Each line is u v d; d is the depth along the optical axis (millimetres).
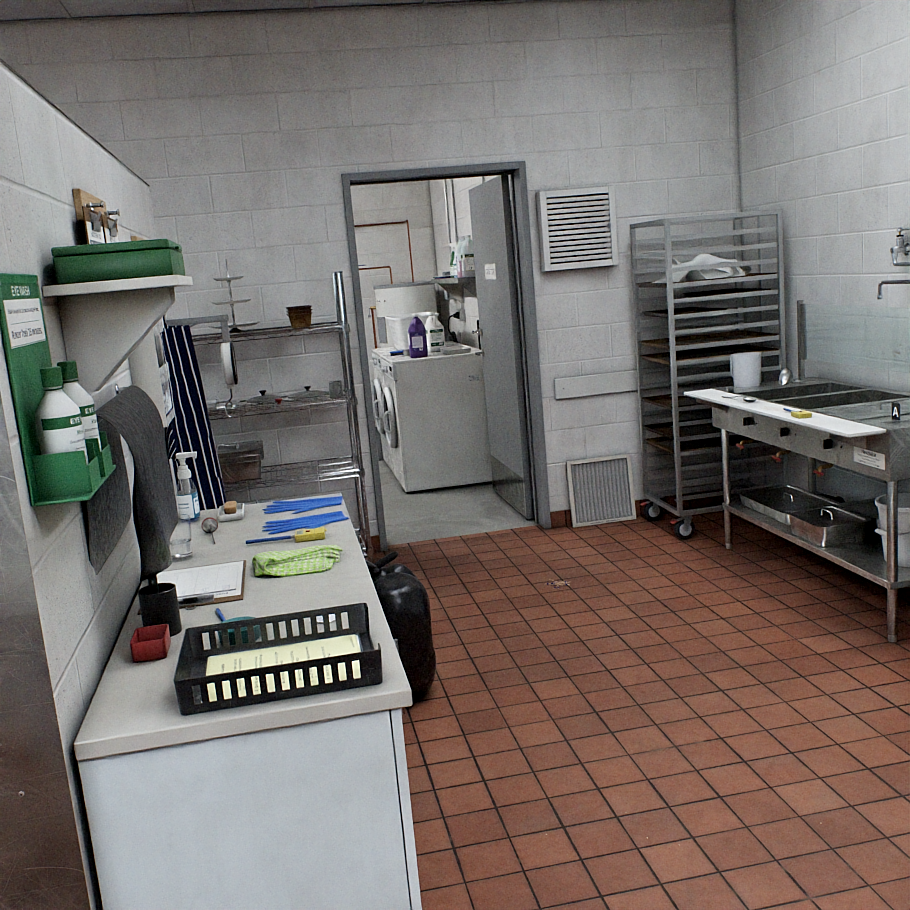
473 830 2792
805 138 5011
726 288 5840
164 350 3356
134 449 1894
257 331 5366
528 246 5560
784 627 4057
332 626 1961
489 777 3074
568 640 4122
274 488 5528
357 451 5078
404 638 3511
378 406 7818
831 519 4337
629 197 5635
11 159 1653
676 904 2400
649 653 3915
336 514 2879
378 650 1648
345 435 5554
